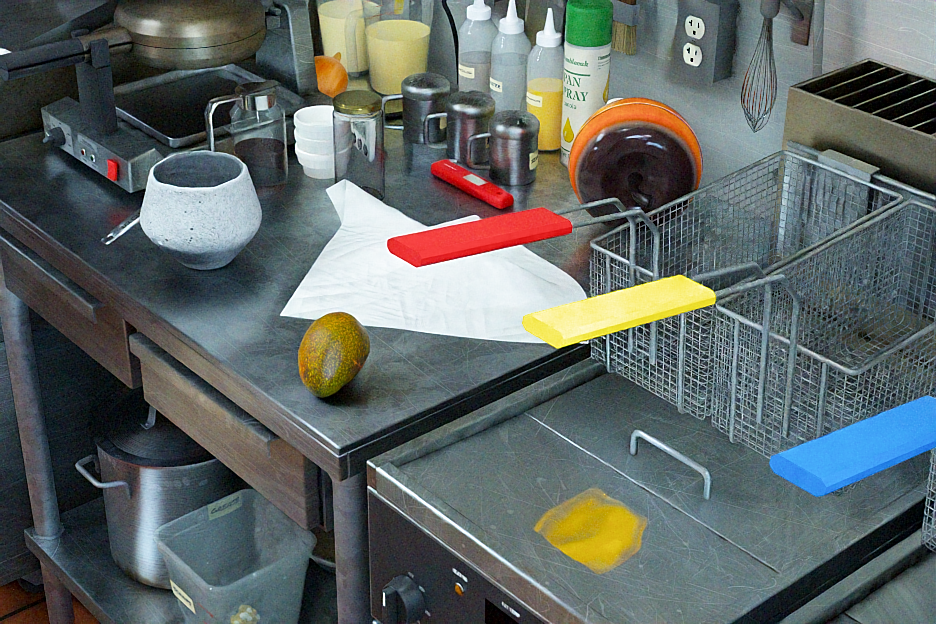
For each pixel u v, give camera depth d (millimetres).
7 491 2568
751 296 1528
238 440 1809
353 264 1929
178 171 1937
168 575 2380
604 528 1466
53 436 2586
